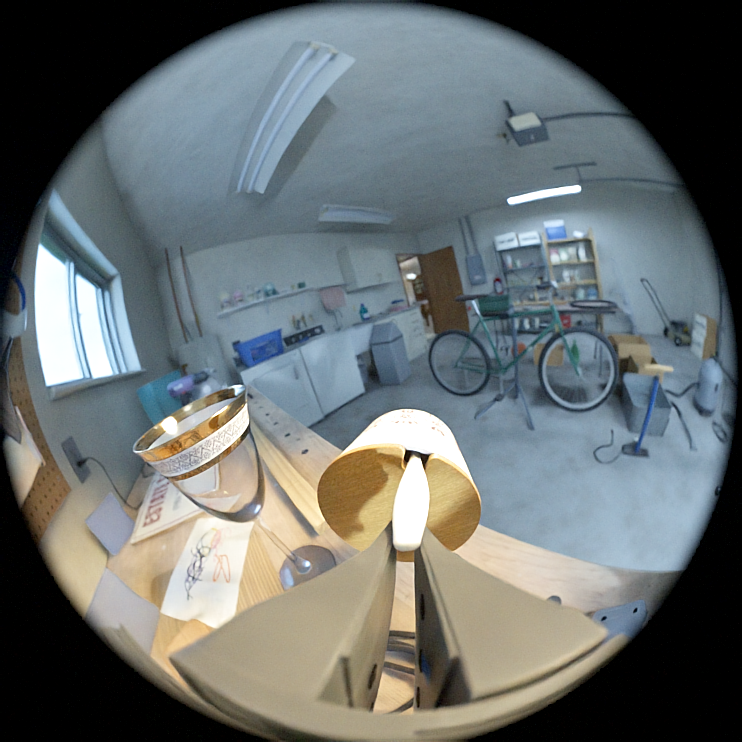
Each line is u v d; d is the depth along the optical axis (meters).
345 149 1.241
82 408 0.264
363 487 0.121
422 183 2.105
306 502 0.278
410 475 0.091
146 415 0.768
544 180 1.680
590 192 1.451
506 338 3.556
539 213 2.448
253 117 0.459
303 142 1.018
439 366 3.207
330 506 0.133
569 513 0.659
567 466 0.914
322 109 0.709
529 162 1.331
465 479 0.102
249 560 0.200
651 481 0.393
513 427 1.464
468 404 2.001
